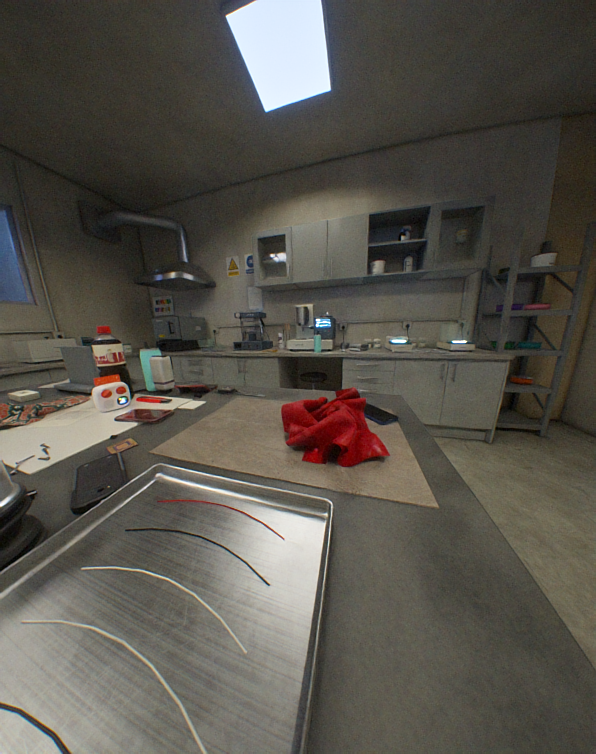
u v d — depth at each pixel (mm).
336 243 1927
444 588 162
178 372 2441
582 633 568
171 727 98
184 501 258
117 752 89
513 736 91
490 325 1996
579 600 650
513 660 118
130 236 2778
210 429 455
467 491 262
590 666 110
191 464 338
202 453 365
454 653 125
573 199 1598
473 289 1967
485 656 122
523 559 806
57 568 177
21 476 305
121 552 194
